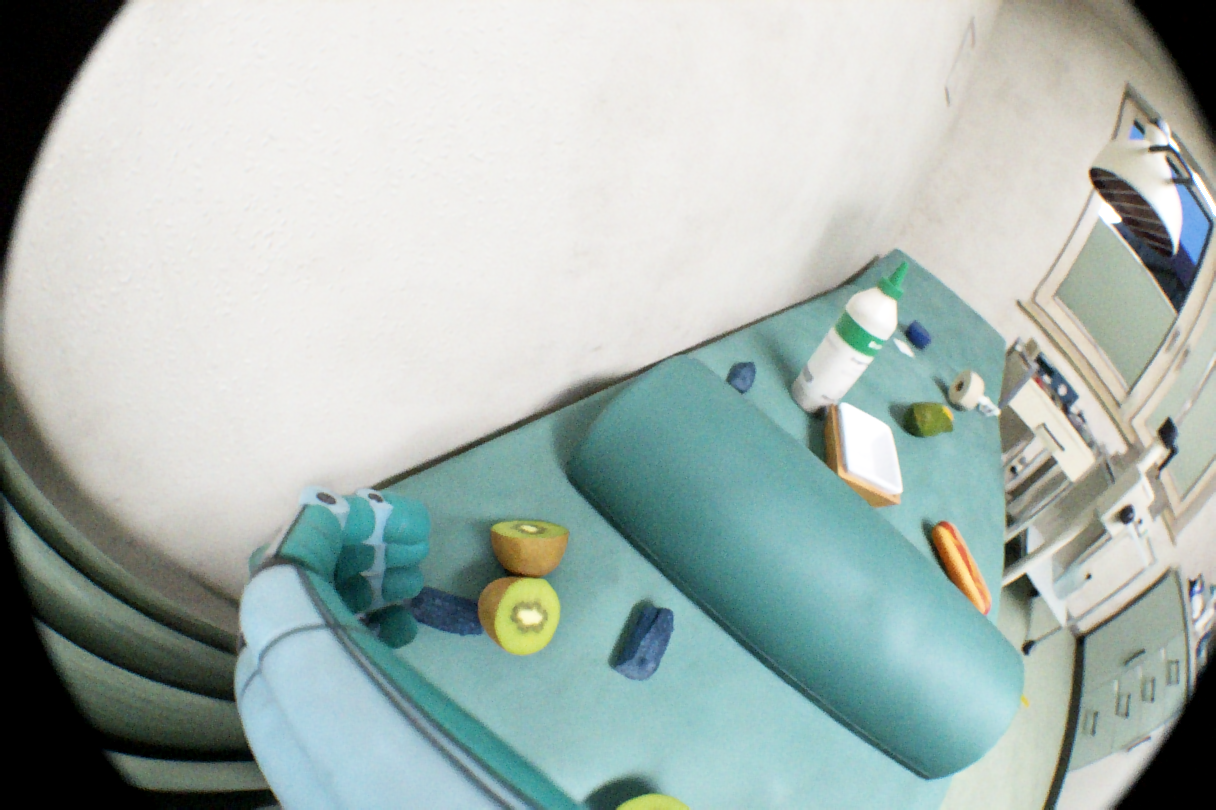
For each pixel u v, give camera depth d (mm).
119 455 95
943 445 564
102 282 56
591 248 328
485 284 277
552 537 236
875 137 563
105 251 51
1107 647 584
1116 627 603
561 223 286
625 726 201
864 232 960
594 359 460
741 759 192
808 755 196
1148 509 470
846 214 739
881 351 743
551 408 468
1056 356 1027
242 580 241
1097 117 436
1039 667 805
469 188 212
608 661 233
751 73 280
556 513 306
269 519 242
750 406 325
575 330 396
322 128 123
